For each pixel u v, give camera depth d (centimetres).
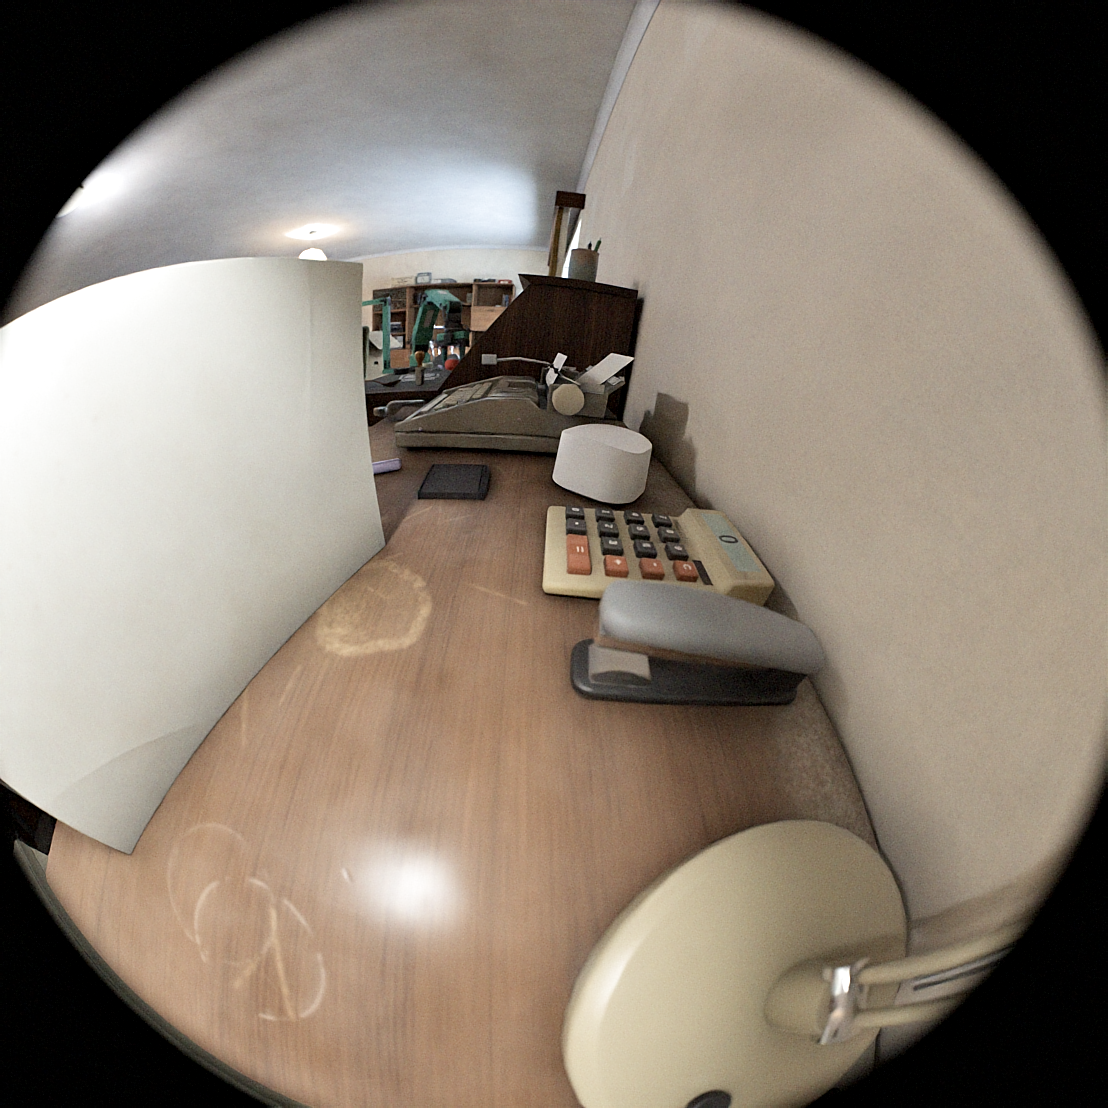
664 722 15.7
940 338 6.7
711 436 36.8
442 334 97.8
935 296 5.6
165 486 7.5
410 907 7.8
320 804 10.2
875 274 9.2
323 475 16.7
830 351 16.3
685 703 16.2
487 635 19.3
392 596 20.8
